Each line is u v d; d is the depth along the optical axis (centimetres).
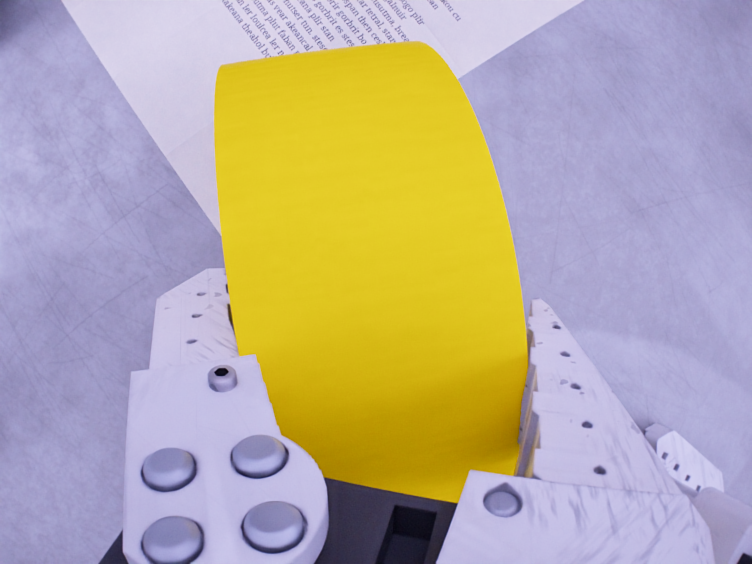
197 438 6.3
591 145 23.6
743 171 24.5
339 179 9.7
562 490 5.9
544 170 23.4
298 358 9.3
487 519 5.6
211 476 5.8
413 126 10.2
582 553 5.1
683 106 24.0
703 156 24.2
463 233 9.6
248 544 5.1
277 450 6.0
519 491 6.0
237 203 9.5
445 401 9.7
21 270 21.5
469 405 9.8
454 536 5.5
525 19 23.1
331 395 9.5
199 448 6.1
